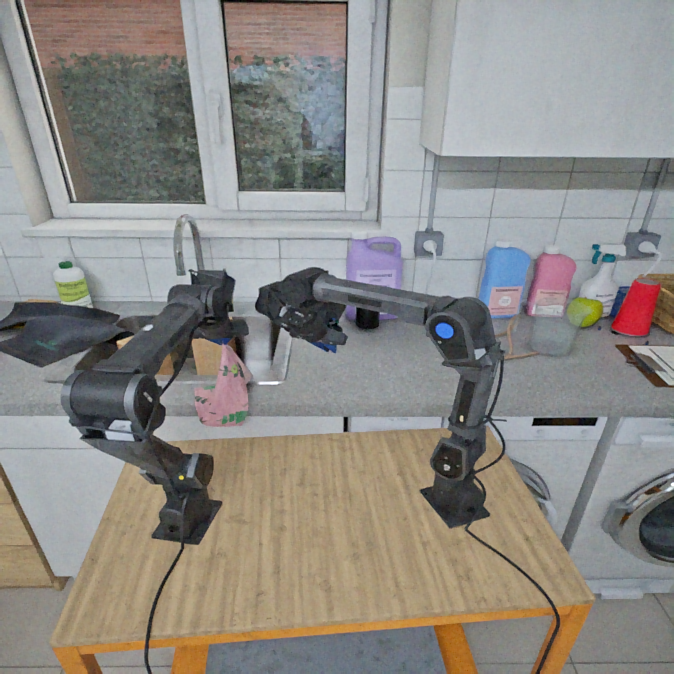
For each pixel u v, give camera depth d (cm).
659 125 110.1
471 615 73.7
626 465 129.4
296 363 127.8
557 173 147.1
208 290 80.7
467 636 147.8
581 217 154.1
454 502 86.1
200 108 147.9
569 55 102.9
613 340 141.6
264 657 119.3
